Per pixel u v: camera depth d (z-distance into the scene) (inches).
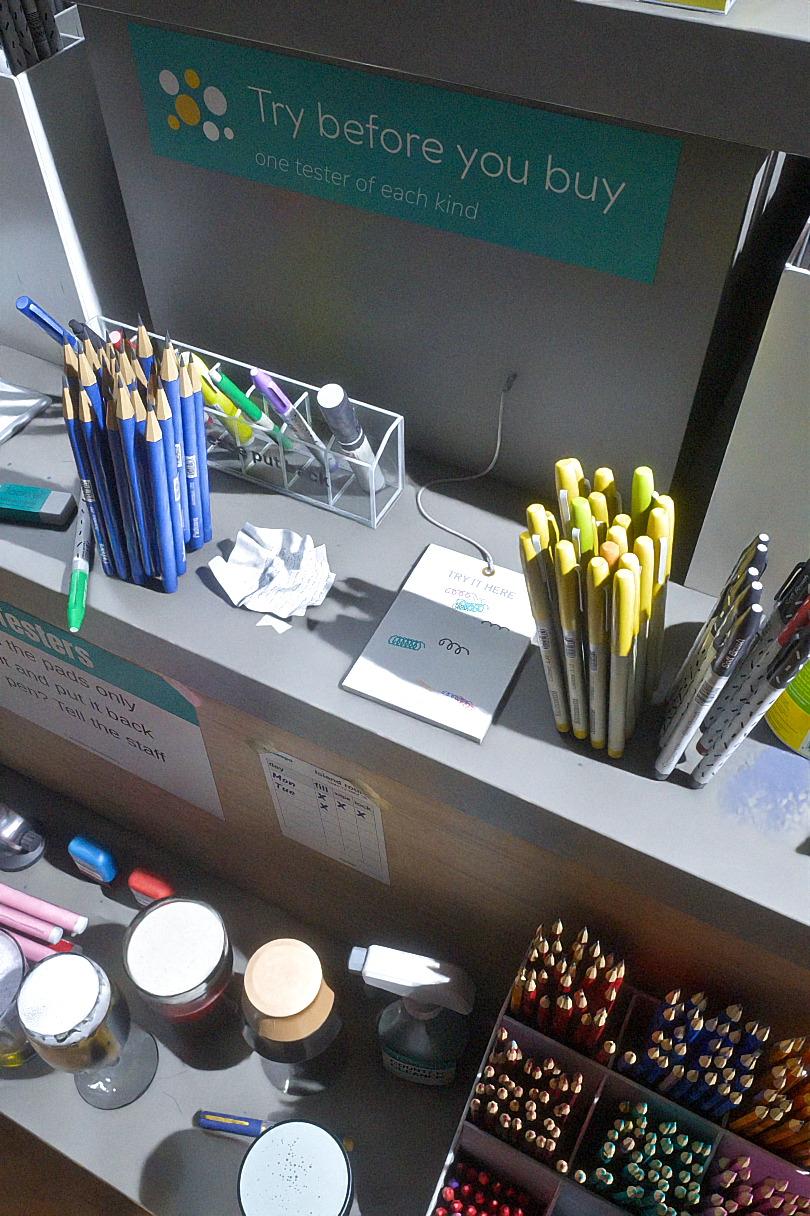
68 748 38.17
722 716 21.73
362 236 25.84
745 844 22.14
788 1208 24.56
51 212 28.52
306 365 30.20
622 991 28.61
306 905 37.78
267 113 24.58
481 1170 32.22
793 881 21.57
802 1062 24.69
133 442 22.85
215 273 29.31
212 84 24.75
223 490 29.63
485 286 25.12
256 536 27.38
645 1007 28.63
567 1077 26.53
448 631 25.80
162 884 37.85
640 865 22.54
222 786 33.22
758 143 18.56
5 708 38.41
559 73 19.39
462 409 28.42
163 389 22.40
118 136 27.40
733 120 18.49
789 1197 24.77
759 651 20.60
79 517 28.35
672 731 21.94
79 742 37.00
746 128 18.48
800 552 24.31
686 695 21.26
